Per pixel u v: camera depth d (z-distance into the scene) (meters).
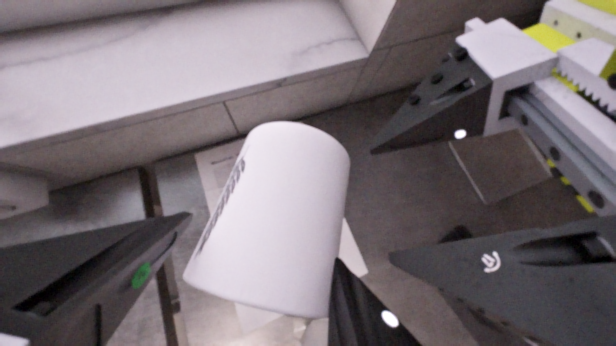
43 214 0.351
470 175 0.451
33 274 0.052
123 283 0.065
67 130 0.260
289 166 0.105
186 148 0.403
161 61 0.304
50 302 0.052
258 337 0.328
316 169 0.108
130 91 0.284
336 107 0.479
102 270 0.064
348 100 0.470
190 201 0.381
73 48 0.296
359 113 0.474
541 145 0.084
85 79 0.283
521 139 0.494
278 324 0.336
